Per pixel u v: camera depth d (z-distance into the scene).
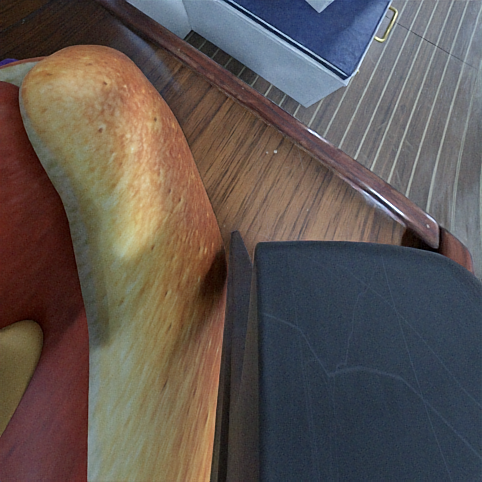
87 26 0.301
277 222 0.243
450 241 0.234
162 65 0.291
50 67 0.073
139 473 0.090
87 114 0.073
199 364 0.099
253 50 0.910
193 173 0.103
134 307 0.083
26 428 0.083
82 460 0.090
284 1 0.731
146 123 0.086
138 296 0.083
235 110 0.280
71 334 0.084
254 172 0.257
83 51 0.084
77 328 0.084
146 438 0.090
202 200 0.105
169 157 0.091
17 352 0.075
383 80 1.156
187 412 0.098
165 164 0.089
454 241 0.235
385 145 1.041
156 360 0.089
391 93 1.135
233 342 0.057
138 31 0.287
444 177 1.020
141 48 0.297
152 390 0.089
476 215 0.989
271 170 0.260
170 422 0.094
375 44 1.227
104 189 0.075
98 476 0.086
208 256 0.102
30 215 0.073
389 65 1.189
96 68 0.080
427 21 1.314
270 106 0.260
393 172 1.004
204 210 0.104
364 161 1.008
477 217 0.987
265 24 0.710
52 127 0.068
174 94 0.280
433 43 1.264
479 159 1.064
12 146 0.069
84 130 0.072
